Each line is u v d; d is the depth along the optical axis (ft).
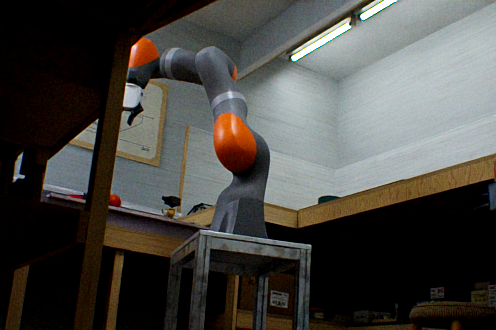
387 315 9.531
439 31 12.302
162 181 11.477
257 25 12.631
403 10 11.767
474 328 7.706
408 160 12.117
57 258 10.008
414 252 11.437
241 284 9.291
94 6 4.374
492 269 10.068
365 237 10.826
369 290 12.286
